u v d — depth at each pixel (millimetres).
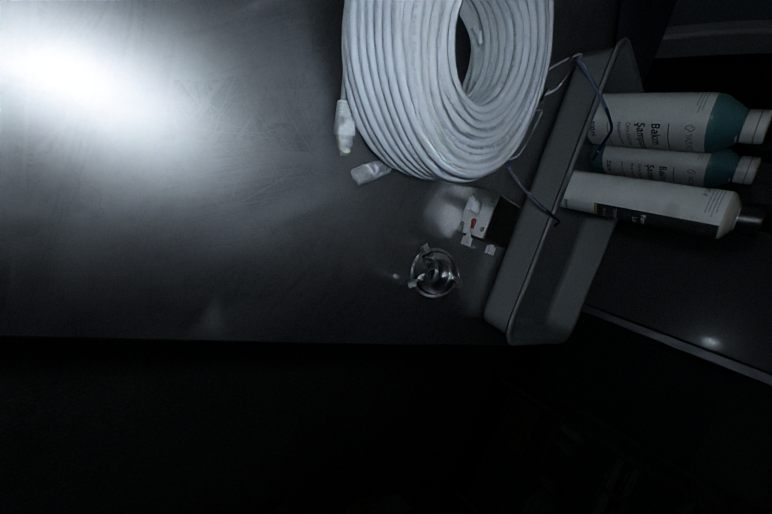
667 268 1603
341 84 218
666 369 2552
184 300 194
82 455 992
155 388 1075
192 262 191
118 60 146
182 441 1187
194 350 1122
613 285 1735
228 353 1206
